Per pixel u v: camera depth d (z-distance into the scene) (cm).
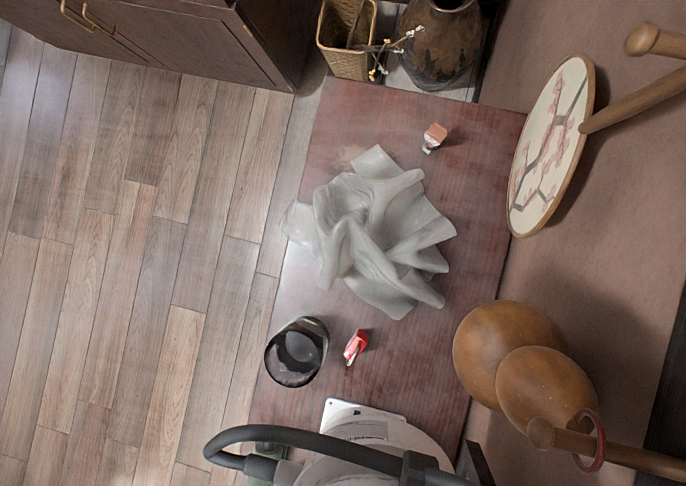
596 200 37.2
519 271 53.6
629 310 28.7
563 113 36.8
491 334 29.9
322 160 62.7
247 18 87.8
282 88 130.9
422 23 99.7
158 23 97.6
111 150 154.1
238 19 85.5
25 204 159.0
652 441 21.7
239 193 147.7
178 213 150.8
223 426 149.3
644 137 31.9
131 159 153.1
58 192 157.1
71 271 156.7
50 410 158.3
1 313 160.7
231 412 148.9
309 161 63.0
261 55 104.4
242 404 148.3
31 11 111.4
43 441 158.8
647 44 18.0
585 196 39.6
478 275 59.9
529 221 39.3
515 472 40.7
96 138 155.1
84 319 156.2
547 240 46.5
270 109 146.0
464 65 109.5
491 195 59.5
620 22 40.9
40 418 158.9
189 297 150.5
